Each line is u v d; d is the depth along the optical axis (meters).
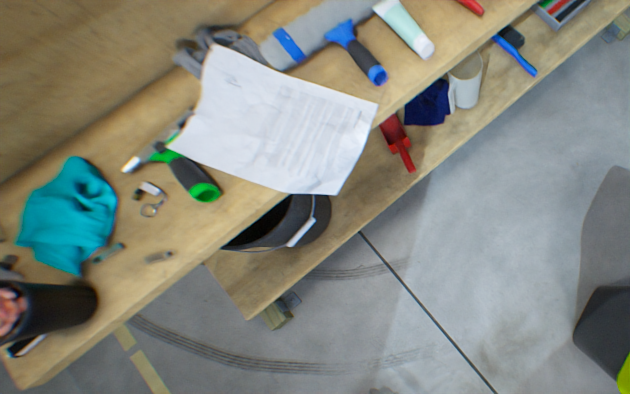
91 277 0.416
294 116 0.464
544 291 1.026
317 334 0.991
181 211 0.435
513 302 1.018
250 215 0.439
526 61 0.964
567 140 1.131
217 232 0.430
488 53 0.968
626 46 1.210
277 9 0.500
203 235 0.429
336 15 0.455
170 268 0.420
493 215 1.073
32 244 0.395
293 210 0.643
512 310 1.013
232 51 0.442
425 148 0.905
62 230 0.396
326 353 0.981
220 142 0.454
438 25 0.499
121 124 0.459
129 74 0.445
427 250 1.047
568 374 0.977
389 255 1.042
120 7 0.387
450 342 0.991
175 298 1.007
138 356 0.972
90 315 0.403
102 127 0.458
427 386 0.966
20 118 0.402
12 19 0.337
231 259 0.837
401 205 1.076
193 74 0.431
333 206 0.868
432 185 1.091
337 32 0.462
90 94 0.432
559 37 0.982
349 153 0.473
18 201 0.435
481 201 1.082
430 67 0.484
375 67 0.446
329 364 0.974
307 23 0.443
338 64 0.483
